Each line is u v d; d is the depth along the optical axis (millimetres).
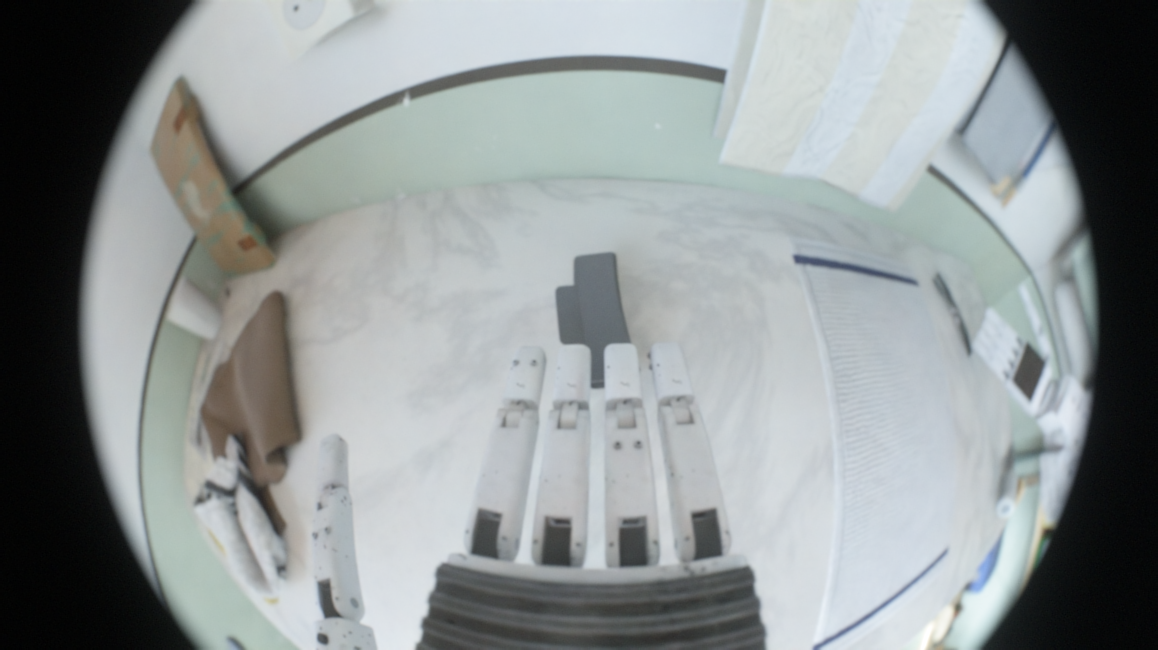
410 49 139
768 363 198
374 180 269
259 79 84
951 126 67
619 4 123
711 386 193
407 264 249
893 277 228
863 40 61
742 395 189
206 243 192
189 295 157
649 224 256
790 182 259
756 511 153
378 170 257
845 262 235
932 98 60
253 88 88
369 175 260
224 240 201
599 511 162
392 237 267
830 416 175
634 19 134
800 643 90
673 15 127
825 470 158
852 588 103
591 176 291
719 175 272
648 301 223
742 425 180
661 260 239
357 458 172
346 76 139
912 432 153
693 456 79
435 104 197
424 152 247
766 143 164
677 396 101
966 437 130
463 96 194
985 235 170
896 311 209
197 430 133
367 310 229
